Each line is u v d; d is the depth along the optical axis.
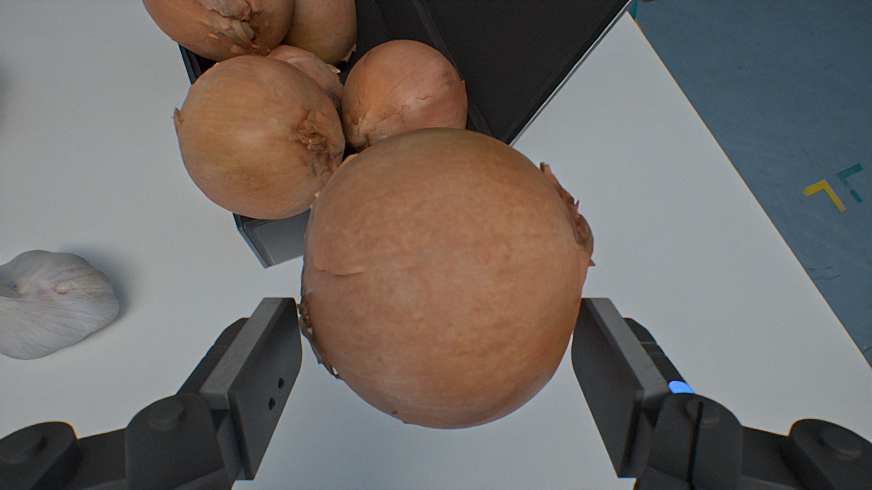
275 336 0.104
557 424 0.289
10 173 0.287
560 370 0.301
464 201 0.089
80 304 0.236
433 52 0.249
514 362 0.091
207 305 0.280
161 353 0.267
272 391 0.102
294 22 0.281
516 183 0.096
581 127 0.370
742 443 0.079
